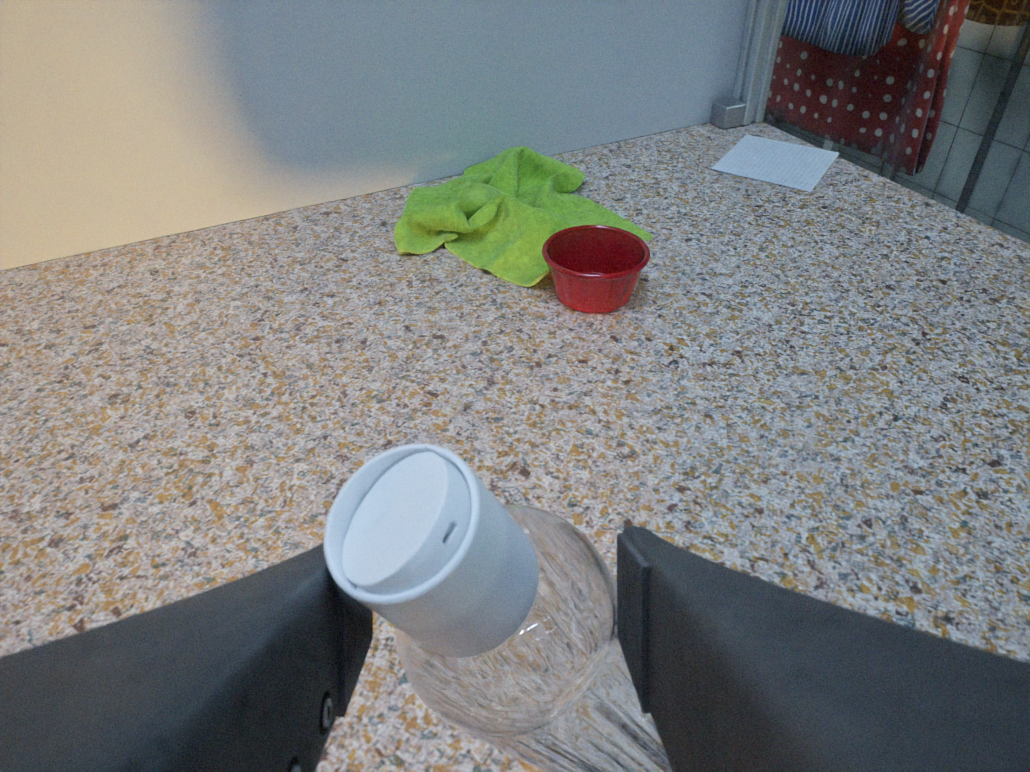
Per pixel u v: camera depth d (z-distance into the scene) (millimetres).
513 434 486
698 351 554
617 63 817
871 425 489
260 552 414
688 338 567
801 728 52
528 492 447
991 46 2019
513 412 503
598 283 566
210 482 456
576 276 563
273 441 484
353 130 728
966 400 507
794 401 509
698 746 74
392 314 597
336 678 98
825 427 488
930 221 711
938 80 1507
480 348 560
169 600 390
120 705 54
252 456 473
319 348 563
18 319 598
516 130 808
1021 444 474
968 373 530
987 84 2057
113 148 644
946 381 524
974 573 398
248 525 429
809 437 481
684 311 596
